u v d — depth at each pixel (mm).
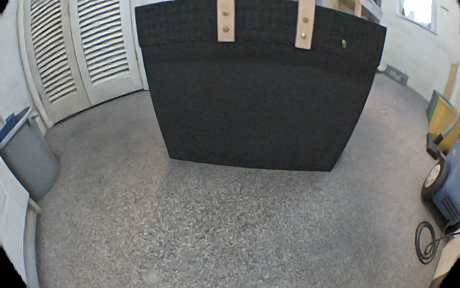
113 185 340
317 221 283
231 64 256
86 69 552
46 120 493
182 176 383
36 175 217
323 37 200
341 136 314
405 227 200
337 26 183
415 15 750
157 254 228
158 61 264
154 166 403
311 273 196
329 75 240
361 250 205
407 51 1170
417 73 1136
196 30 221
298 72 248
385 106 723
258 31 214
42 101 445
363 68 215
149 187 350
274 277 201
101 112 631
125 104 678
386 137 492
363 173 369
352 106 265
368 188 327
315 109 281
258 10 193
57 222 203
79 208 262
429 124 544
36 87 382
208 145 370
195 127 343
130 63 675
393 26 1205
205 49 243
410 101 884
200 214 308
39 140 245
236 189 359
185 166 408
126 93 748
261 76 260
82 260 161
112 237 233
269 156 372
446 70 607
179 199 333
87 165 379
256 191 354
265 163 393
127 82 720
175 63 264
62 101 537
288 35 210
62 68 463
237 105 299
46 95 451
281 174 390
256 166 402
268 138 338
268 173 393
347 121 287
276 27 206
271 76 257
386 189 311
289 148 349
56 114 539
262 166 400
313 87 256
